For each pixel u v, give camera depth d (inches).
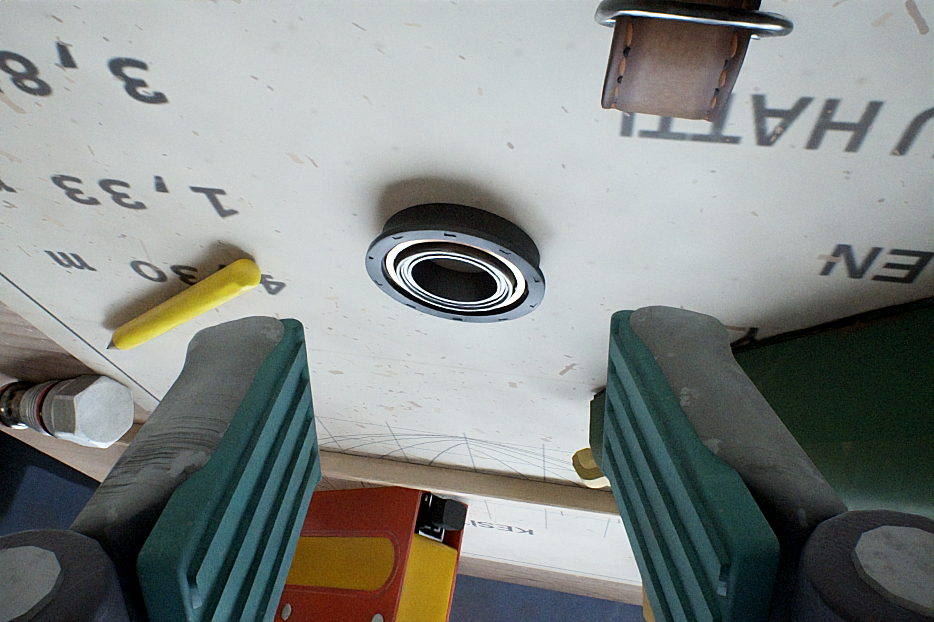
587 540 14.37
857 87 3.81
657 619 3.09
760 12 2.72
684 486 2.67
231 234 6.31
